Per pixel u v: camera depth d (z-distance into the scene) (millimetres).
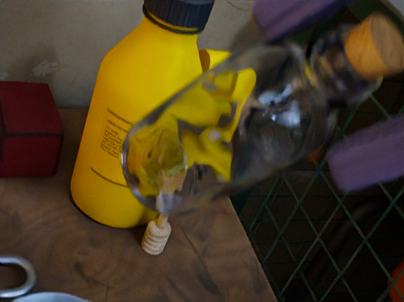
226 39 645
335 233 746
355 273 1126
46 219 478
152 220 480
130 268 467
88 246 470
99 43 597
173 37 403
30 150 488
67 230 476
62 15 563
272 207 890
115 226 490
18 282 423
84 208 488
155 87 411
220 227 538
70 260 454
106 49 605
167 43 406
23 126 480
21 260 421
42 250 452
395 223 1042
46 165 506
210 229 532
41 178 512
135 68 411
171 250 496
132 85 412
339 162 152
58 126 495
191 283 475
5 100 498
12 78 593
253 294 488
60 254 455
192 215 539
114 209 477
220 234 531
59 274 440
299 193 887
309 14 141
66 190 511
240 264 510
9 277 424
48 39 576
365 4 524
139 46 412
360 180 148
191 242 511
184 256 496
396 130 138
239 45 656
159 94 413
